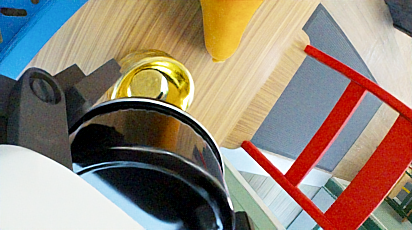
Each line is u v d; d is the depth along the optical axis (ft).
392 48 5.680
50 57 0.591
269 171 2.502
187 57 0.820
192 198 0.294
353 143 7.618
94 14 0.586
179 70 0.681
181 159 0.263
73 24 0.572
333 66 2.144
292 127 5.530
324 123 2.240
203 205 0.303
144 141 0.255
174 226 0.313
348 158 8.113
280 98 4.798
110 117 0.292
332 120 2.188
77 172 0.244
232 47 0.758
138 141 0.252
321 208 8.104
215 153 0.387
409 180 17.356
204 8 0.643
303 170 2.321
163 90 0.767
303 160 2.337
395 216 9.922
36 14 0.445
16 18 0.465
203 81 0.910
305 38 2.255
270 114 4.936
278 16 0.877
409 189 16.857
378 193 1.883
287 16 0.894
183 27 0.746
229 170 3.935
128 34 0.676
